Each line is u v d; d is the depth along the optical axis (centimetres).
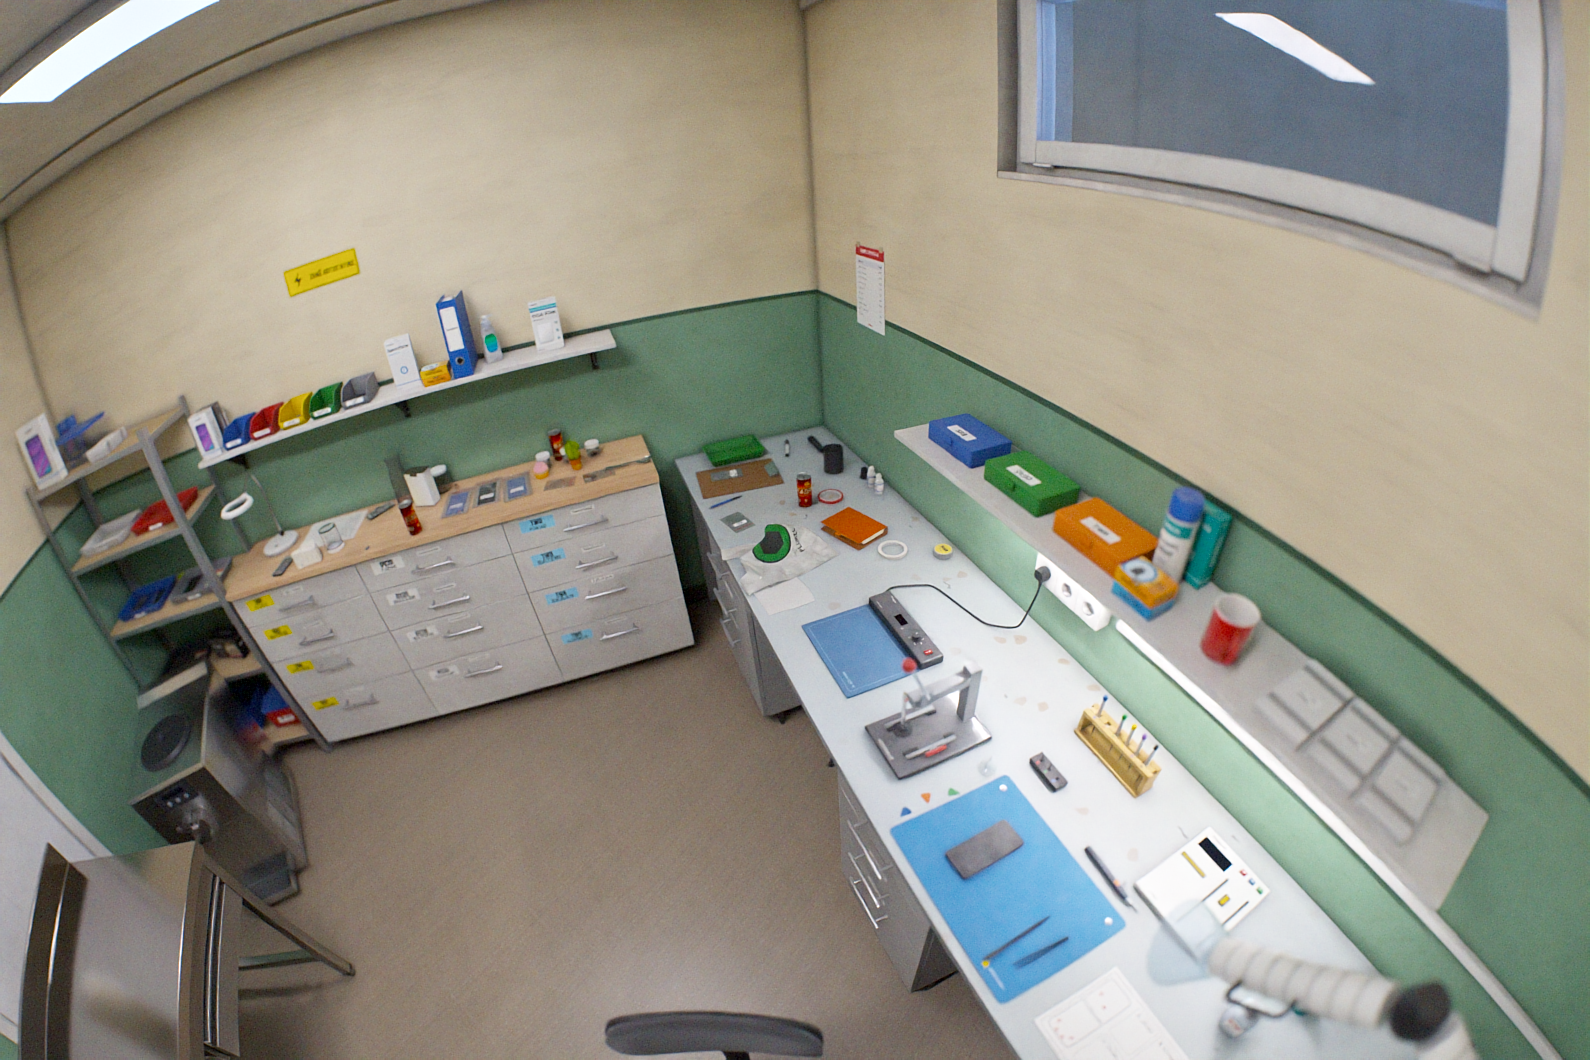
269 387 175.1
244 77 116.2
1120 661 141.1
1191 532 101.0
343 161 151.9
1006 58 119.0
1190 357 102.1
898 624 169.5
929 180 159.7
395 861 179.8
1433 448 62.2
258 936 138.2
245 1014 109.9
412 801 203.7
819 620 176.0
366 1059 113.4
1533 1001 34.8
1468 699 60.1
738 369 257.1
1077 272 122.2
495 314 204.7
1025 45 113.5
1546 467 45.1
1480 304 49.5
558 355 202.6
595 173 194.5
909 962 134.6
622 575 239.1
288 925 117.7
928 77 143.1
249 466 183.2
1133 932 94.4
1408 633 70.6
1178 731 125.8
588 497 215.0
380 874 173.9
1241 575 102.7
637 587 244.7
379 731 230.9
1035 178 123.7
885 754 135.0
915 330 191.3
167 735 131.7
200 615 194.5
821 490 237.6
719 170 211.8
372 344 188.4
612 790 215.4
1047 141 120.5
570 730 239.6
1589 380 36.3
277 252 154.9
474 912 167.7
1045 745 135.5
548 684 249.7
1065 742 135.6
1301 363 80.8
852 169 196.4
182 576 174.8
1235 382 94.3
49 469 110.2
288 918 148.7
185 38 69.9
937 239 165.6
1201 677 90.0
